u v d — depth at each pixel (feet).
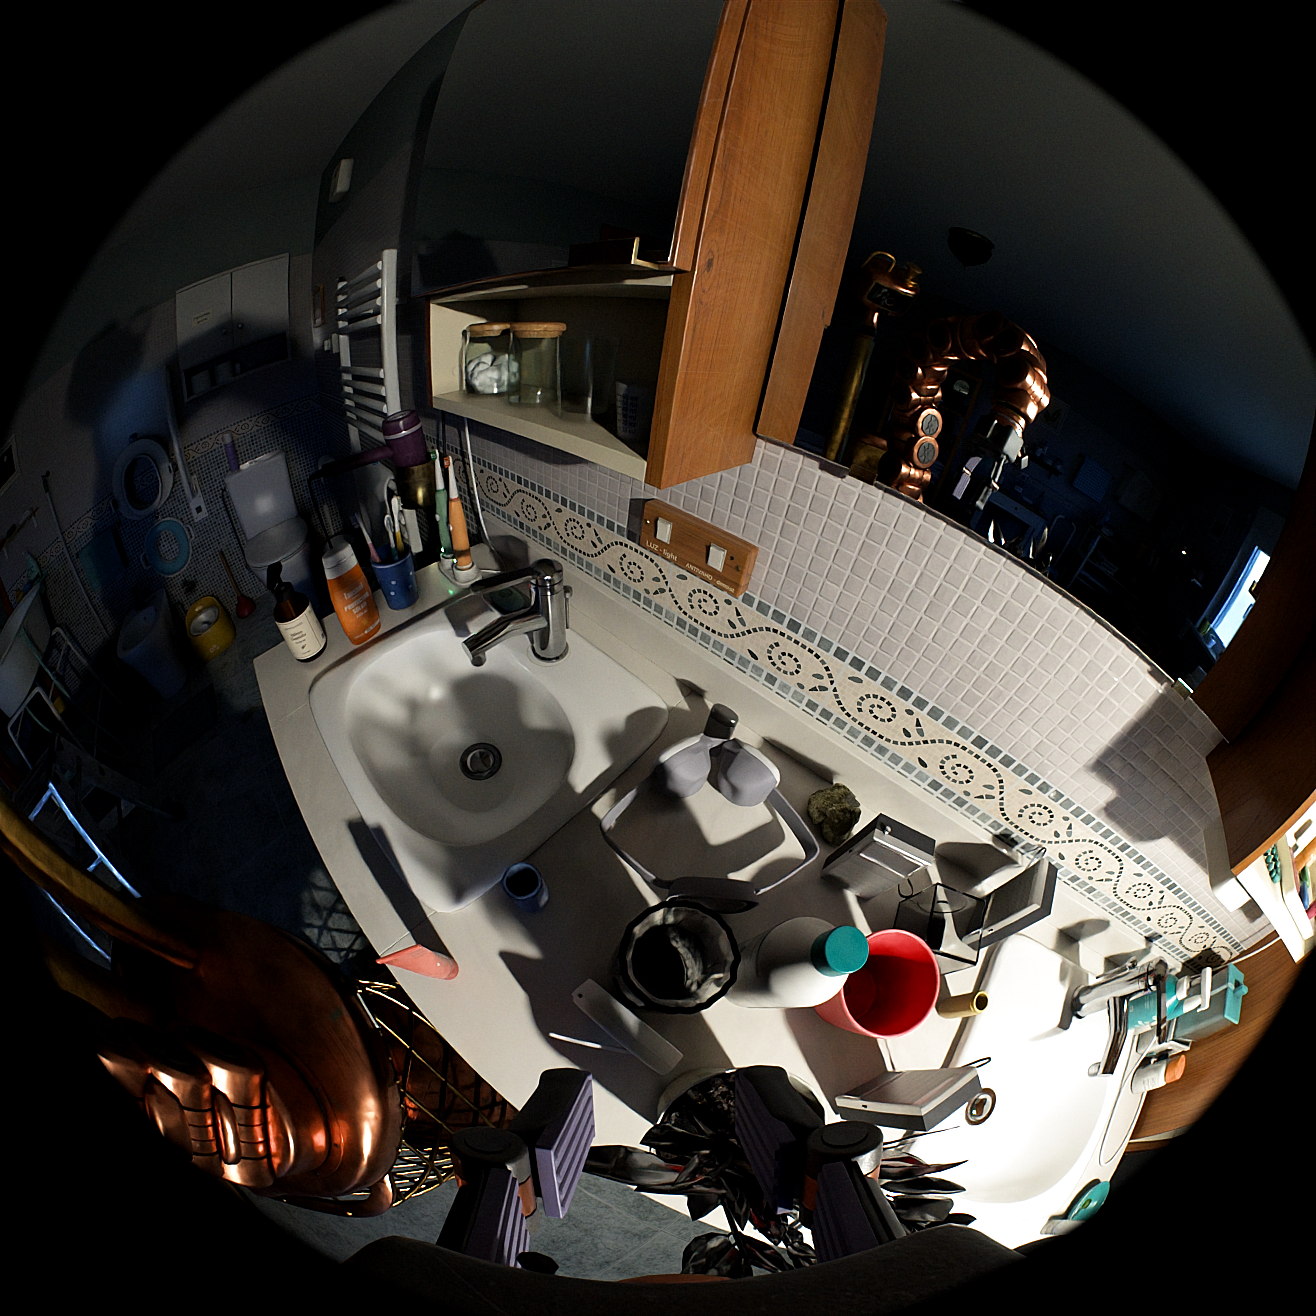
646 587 1.940
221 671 4.305
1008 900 1.067
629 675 1.928
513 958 1.036
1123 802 0.865
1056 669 0.941
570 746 1.673
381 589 1.980
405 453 2.232
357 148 1.354
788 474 1.253
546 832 1.333
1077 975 0.904
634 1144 0.632
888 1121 0.536
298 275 3.112
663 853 1.398
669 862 1.376
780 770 1.729
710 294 0.721
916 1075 0.676
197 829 2.612
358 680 1.655
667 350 0.793
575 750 1.608
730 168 0.493
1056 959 0.993
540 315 1.466
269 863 2.821
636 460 1.009
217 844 2.642
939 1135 0.539
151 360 1.676
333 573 1.548
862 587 1.281
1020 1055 0.856
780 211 0.669
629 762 1.609
